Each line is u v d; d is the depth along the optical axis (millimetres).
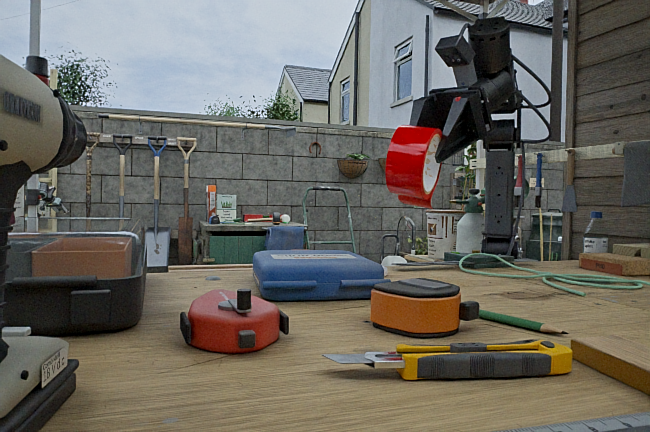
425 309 402
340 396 283
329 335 410
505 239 1094
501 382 310
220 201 3962
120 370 316
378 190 4550
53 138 259
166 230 3838
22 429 212
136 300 408
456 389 297
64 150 279
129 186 3826
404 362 309
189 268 793
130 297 402
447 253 907
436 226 2080
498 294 606
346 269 548
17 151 225
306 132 4296
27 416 218
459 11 2308
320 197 4362
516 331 433
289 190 4264
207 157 4021
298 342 388
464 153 4854
